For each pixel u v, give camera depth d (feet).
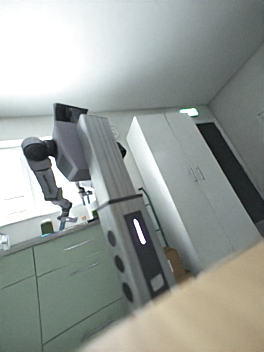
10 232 4.411
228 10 4.911
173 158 5.141
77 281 2.857
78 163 2.131
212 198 4.923
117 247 1.622
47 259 2.868
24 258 2.792
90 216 4.674
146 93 6.842
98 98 6.241
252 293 0.403
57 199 2.876
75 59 4.647
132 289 1.477
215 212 4.745
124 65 5.298
